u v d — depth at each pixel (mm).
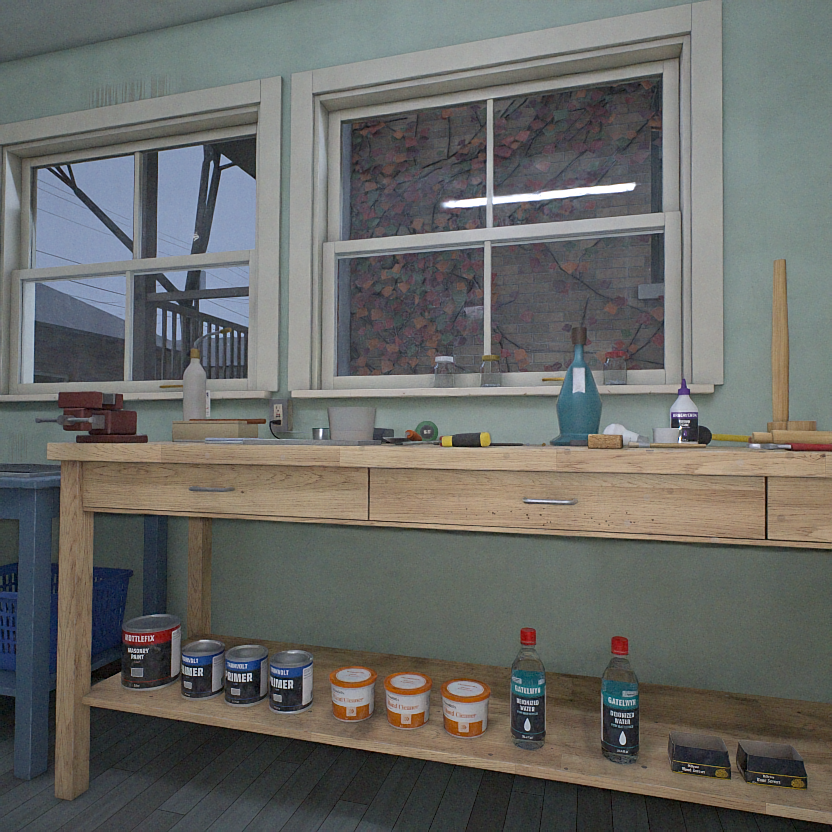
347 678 1450
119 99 2327
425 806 1508
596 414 1568
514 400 1882
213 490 1402
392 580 1979
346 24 2070
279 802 1521
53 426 2380
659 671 1749
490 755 1277
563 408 1582
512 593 1870
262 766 1685
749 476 1129
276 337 2097
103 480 1535
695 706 1517
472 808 1501
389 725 1407
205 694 1536
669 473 1132
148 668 1589
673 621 1742
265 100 2130
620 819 1462
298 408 2087
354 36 2061
